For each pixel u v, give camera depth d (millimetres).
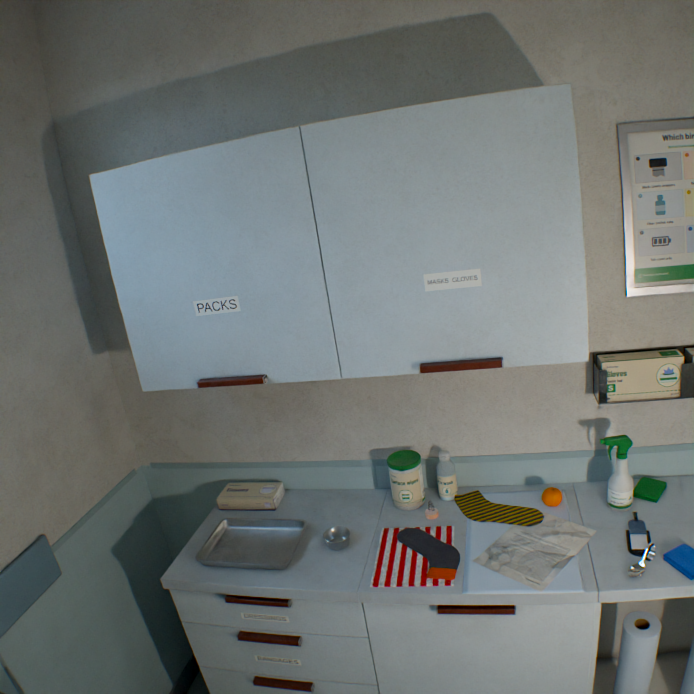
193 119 1602
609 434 1615
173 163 1326
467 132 1152
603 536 1417
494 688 1430
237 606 1542
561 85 1075
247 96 1544
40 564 1506
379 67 1439
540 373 1608
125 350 1925
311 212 1288
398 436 1782
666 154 1331
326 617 1475
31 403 1575
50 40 1618
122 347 1924
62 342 1725
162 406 1964
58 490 1646
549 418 1645
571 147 1111
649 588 1200
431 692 1487
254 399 1863
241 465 1960
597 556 1349
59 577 1598
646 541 1354
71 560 1660
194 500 2072
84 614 1678
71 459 1718
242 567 1550
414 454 1720
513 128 1127
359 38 1424
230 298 1407
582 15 1274
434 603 1348
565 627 1310
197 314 1444
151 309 1473
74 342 1780
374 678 1516
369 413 1779
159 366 1526
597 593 1234
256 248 1348
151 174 1349
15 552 1446
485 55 1367
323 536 1591
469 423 1711
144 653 1946
